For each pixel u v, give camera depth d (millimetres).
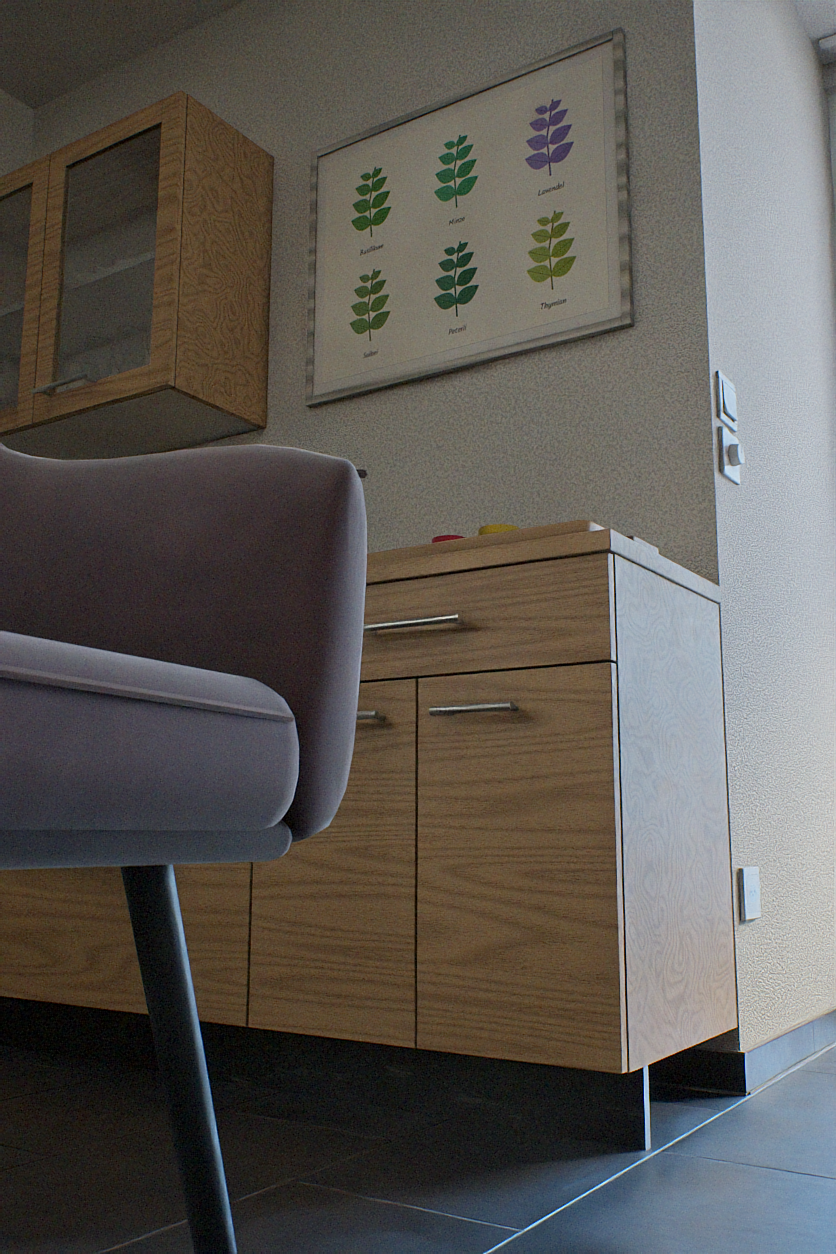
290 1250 1104
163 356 2327
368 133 2491
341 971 1680
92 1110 1656
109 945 1949
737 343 2143
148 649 664
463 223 2316
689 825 1695
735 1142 1496
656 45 2147
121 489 725
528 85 2278
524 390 2193
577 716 1532
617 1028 1437
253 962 1772
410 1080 1662
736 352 2132
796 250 2603
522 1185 1310
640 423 2047
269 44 2740
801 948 2114
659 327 2055
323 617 620
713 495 1951
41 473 775
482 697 1618
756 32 2488
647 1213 1215
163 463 720
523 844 1548
